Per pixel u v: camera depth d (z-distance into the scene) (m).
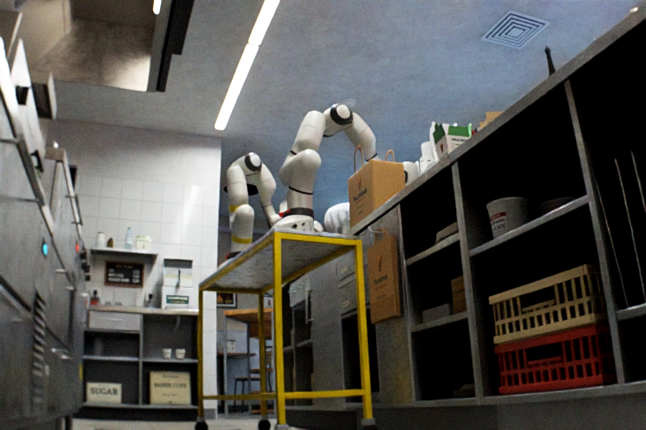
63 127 5.032
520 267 1.767
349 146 6.210
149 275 4.941
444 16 4.178
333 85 4.989
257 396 2.040
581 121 1.333
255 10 3.926
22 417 1.002
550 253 1.750
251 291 3.116
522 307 1.632
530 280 1.766
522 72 5.011
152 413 4.071
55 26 3.018
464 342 2.060
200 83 4.754
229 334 7.512
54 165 1.541
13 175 0.912
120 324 4.166
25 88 1.071
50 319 1.476
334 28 4.215
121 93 4.761
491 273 1.710
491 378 1.576
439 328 1.908
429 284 2.086
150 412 4.067
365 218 2.404
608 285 1.185
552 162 1.885
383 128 5.863
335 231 2.939
